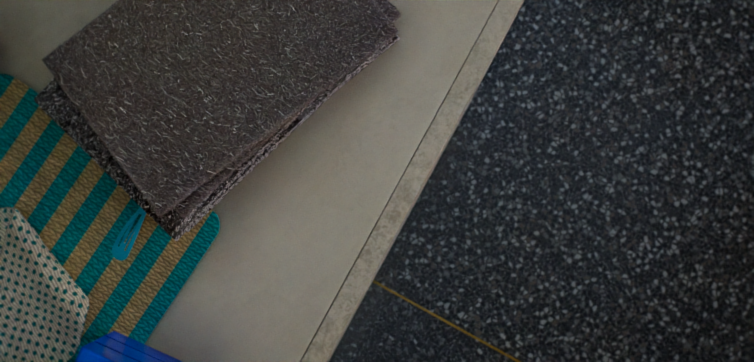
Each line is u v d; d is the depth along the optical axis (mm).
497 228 1563
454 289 1556
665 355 1535
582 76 1580
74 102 656
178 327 690
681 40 1580
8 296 684
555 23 1590
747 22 1579
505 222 1563
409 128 697
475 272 1557
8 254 683
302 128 700
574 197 1563
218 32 659
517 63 1586
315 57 656
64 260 693
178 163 651
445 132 696
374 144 697
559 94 1579
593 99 1576
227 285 692
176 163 650
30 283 679
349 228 692
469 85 699
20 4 716
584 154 1569
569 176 1566
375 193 694
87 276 691
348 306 687
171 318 691
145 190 649
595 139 1570
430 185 1573
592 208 1560
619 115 1573
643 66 1578
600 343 1540
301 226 694
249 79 655
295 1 660
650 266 1549
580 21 1589
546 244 1558
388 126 698
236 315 689
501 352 1545
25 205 697
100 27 661
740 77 1571
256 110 654
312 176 697
